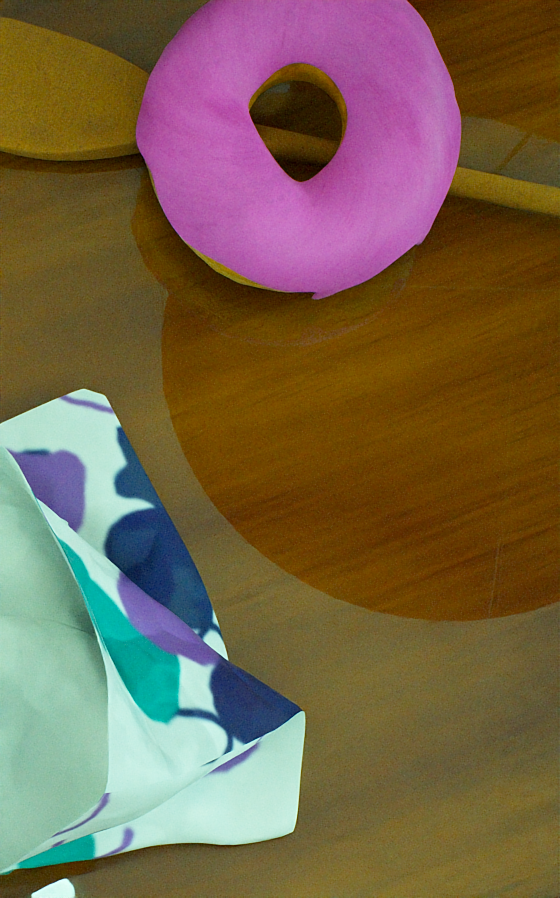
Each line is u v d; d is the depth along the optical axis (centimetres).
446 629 48.7
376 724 48.0
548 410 50.4
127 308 51.7
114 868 47.1
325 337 51.3
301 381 50.9
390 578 49.1
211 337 51.4
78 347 51.4
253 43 47.8
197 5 54.6
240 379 51.0
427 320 51.3
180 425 50.6
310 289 48.7
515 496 49.7
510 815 47.1
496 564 49.1
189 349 51.3
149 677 41.5
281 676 48.4
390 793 47.4
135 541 47.9
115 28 54.5
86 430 49.3
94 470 48.7
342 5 47.5
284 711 44.6
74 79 52.4
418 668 48.4
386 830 47.1
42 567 45.8
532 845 46.9
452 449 50.2
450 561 49.2
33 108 52.2
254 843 47.1
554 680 48.2
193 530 49.7
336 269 48.0
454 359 50.9
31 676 43.0
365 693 48.2
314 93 53.6
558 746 47.6
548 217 52.1
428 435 50.3
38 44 52.8
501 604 48.8
